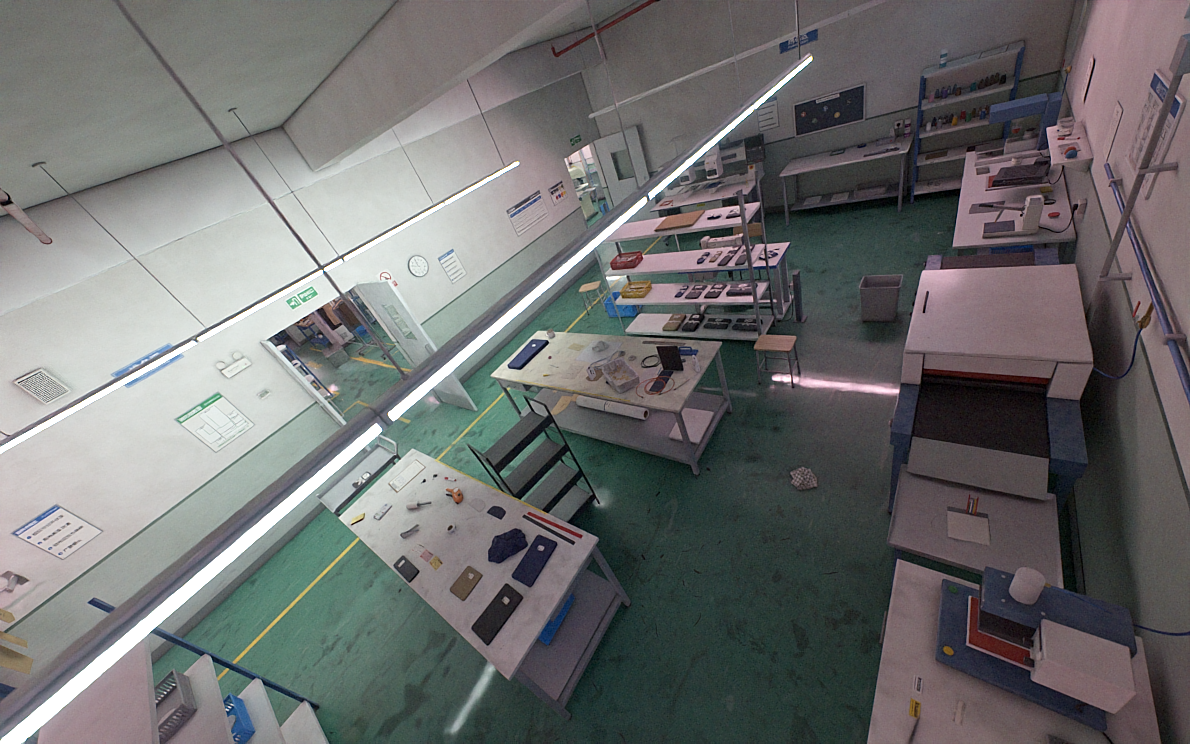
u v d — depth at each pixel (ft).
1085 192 10.102
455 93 17.637
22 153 6.997
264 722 8.564
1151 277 5.963
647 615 9.409
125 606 2.066
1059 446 6.547
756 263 15.339
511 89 19.736
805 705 7.274
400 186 18.335
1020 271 8.638
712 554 9.960
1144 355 6.049
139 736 5.954
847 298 15.748
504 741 8.499
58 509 12.013
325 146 12.619
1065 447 6.504
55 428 11.823
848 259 17.812
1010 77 16.266
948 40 16.631
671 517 11.148
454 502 10.621
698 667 8.283
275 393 15.689
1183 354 5.090
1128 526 5.798
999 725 4.676
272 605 14.062
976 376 7.786
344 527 15.973
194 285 13.676
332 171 14.524
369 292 17.137
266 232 14.951
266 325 15.251
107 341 12.382
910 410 8.001
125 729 6.142
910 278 15.321
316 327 42.470
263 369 15.328
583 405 15.120
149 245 11.416
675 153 25.735
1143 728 4.312
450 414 19.828
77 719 6.643
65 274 10.387
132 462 13.050
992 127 17.466
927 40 16.945
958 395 7.923
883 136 19.637
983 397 7.705
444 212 20.038
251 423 15.217
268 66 8.131
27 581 11.746
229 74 7.670
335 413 16.372
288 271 15.576
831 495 10.031
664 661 8.578
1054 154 10.578
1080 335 6.977
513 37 7.030
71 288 11.764
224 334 14.385
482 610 7.915
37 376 11.279
